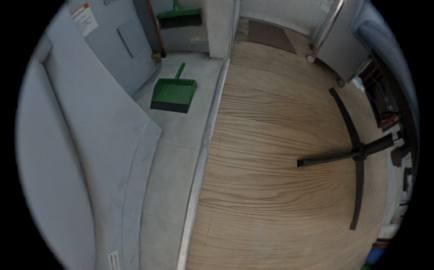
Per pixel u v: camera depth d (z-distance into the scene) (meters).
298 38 0.872
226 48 0.571
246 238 0.331
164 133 0.473
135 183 0.313
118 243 0.182
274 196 0.386
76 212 0.073
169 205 0.376
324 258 0.228
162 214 0.362
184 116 0.500
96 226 0.129
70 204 0.065
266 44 0.718
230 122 0.489
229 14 0.374
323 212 0.339
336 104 0.547
